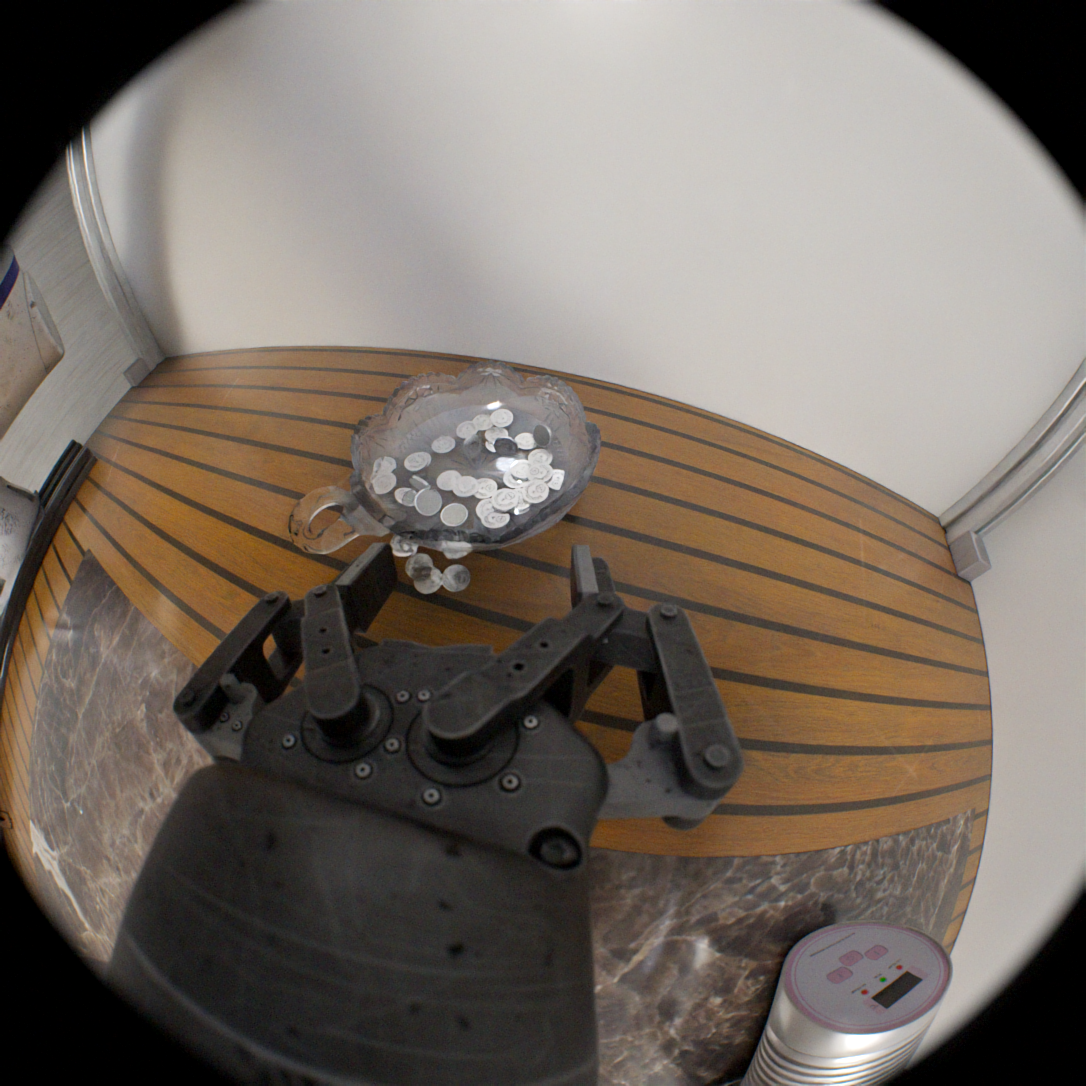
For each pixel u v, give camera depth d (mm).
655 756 65
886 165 64
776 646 181
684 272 190
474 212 180
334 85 71
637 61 69
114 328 403
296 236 191
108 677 113
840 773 141
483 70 82
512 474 212
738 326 210
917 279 115
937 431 195
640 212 162
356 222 186
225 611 159
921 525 252
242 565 176
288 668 95
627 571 198
